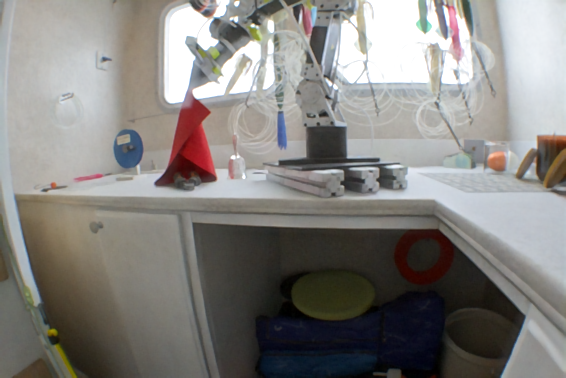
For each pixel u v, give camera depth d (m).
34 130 0.740
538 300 0.119
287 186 0.532
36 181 0.762
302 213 0.408
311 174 0.423
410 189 0.439
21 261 0.322
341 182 0.476
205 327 0.526
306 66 0.505
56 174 0.853
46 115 0.786
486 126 0.863
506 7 0.663
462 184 0.464
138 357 0.595
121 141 0.844
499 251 0.177
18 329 0.321
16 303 0.329
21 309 0.337
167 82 1.202
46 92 0.771
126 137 0.835
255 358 0.814
